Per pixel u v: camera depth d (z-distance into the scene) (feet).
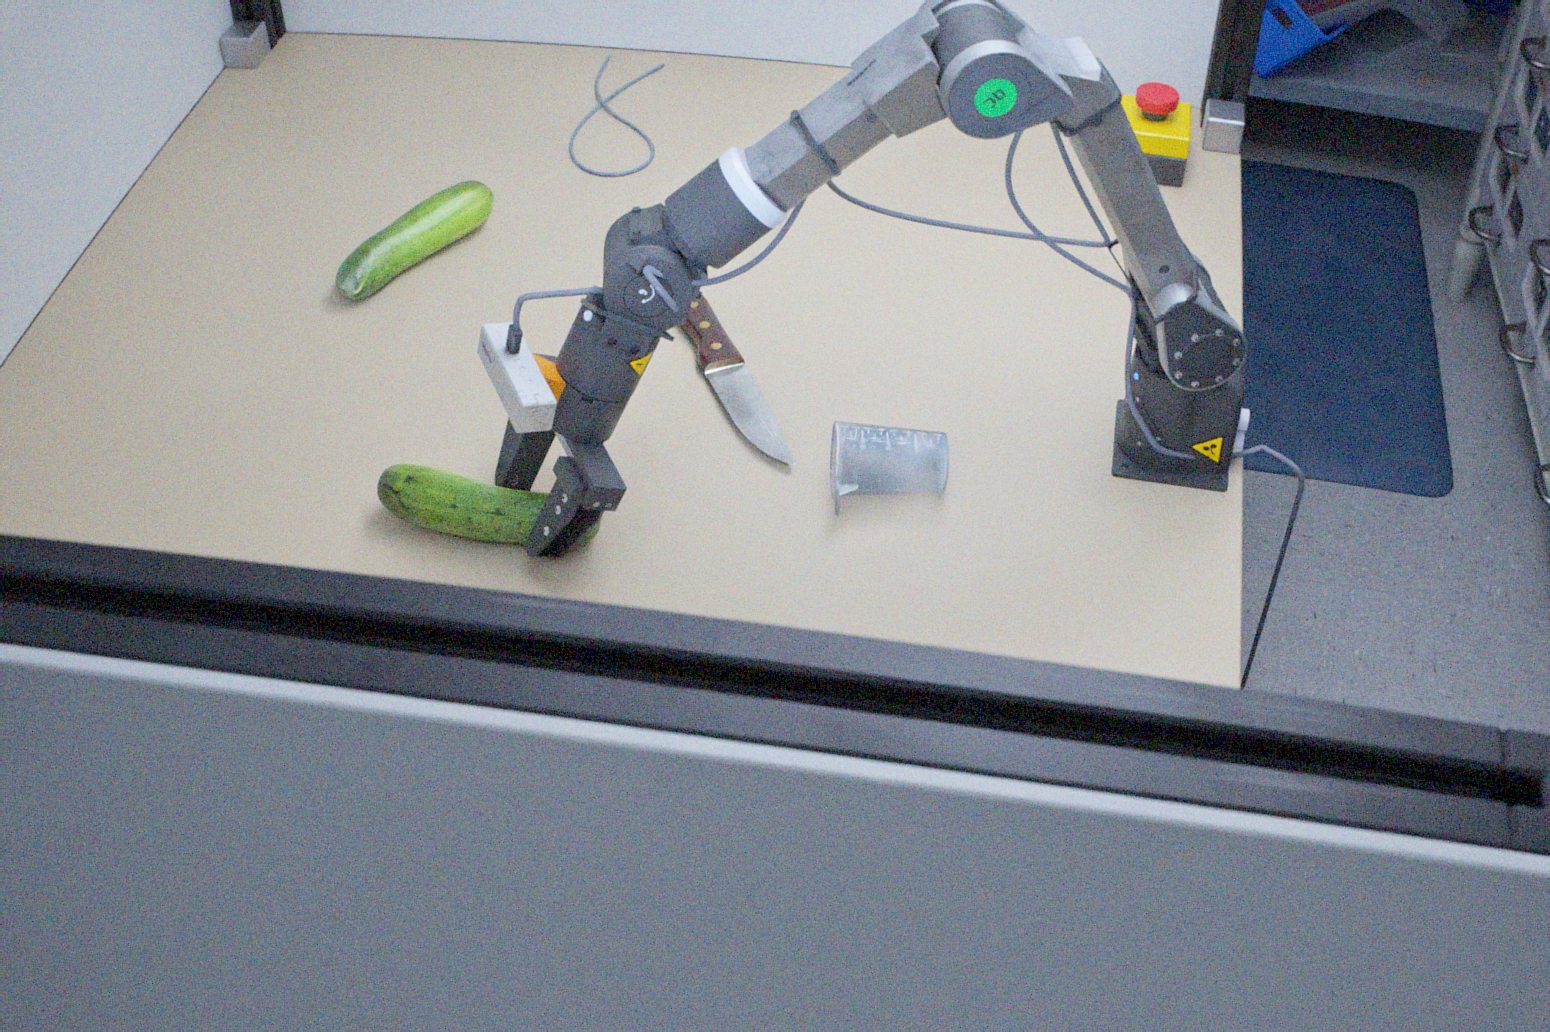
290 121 5.316
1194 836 1.343
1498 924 1.368
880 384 4.523
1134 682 1.416
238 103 5.393
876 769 1.358
